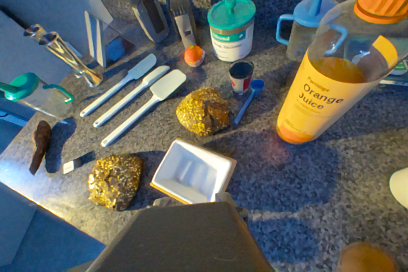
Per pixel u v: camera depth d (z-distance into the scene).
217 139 0.319
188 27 0.369
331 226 0.234
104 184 0.279
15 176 0.369
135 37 0.502
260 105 0.332
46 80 0.915
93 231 0.290
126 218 0.289
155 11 0.403
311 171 0.267
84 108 0.417
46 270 1.141
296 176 0.268
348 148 0.271
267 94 0.340
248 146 0.302
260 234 0.245
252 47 0.400
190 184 0.268
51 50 0.343
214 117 0.304
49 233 1.243
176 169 0.284
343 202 0.243
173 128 0.347
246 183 0.277
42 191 0.341
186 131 0.338
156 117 0.366
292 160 0.279
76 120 0.406
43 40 0.347
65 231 1.228
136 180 0.296
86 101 0.427
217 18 0.334
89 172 0.340
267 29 0.416
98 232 0.288
